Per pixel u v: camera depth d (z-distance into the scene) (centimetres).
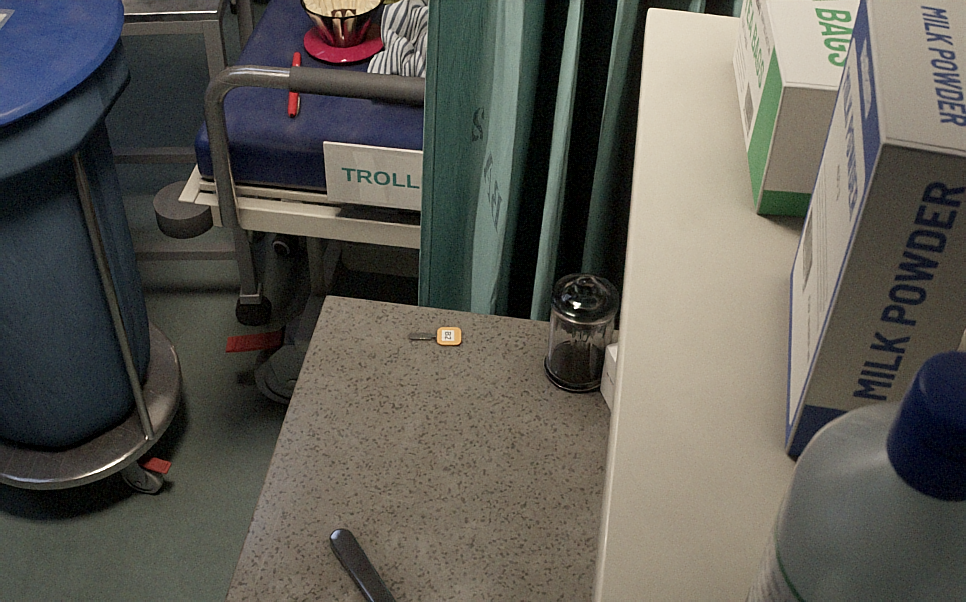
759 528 45.7
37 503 203.9
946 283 40.3
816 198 50.5
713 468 47.8
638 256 56.7
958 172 37.1
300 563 98.7
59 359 176.2
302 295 242.3
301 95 154.9
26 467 190.2
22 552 196.4
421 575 98.1
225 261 249.1
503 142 111.1
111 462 191.8
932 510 35.8
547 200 112.3
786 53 55.4
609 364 108.6
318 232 153.0
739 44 66.6
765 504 46.5
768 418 49.7
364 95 133.2
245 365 228.4
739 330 53.3
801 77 54.0
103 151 167.6
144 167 271.3
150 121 284.0
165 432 216.2
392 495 103.9
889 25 42.1
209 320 236.8
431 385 113.0
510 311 145.4
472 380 113.6
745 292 55.1
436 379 113.6
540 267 117.9
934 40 41.5
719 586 43.8
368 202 146.7
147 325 197.6
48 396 180.1
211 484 208.2
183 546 198.7
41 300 167.5
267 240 253.9
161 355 208.7
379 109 152.9
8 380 175.9
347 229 151.9
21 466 190.3
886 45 41.1
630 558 44.7
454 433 109.0
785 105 54.3
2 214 154.8
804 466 31.5
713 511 46.3
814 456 34.1
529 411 111.0
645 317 53.8
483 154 128.0
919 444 28.0
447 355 115.8
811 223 51.0
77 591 191.4
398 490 104.3
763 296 54.9
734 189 60.4
